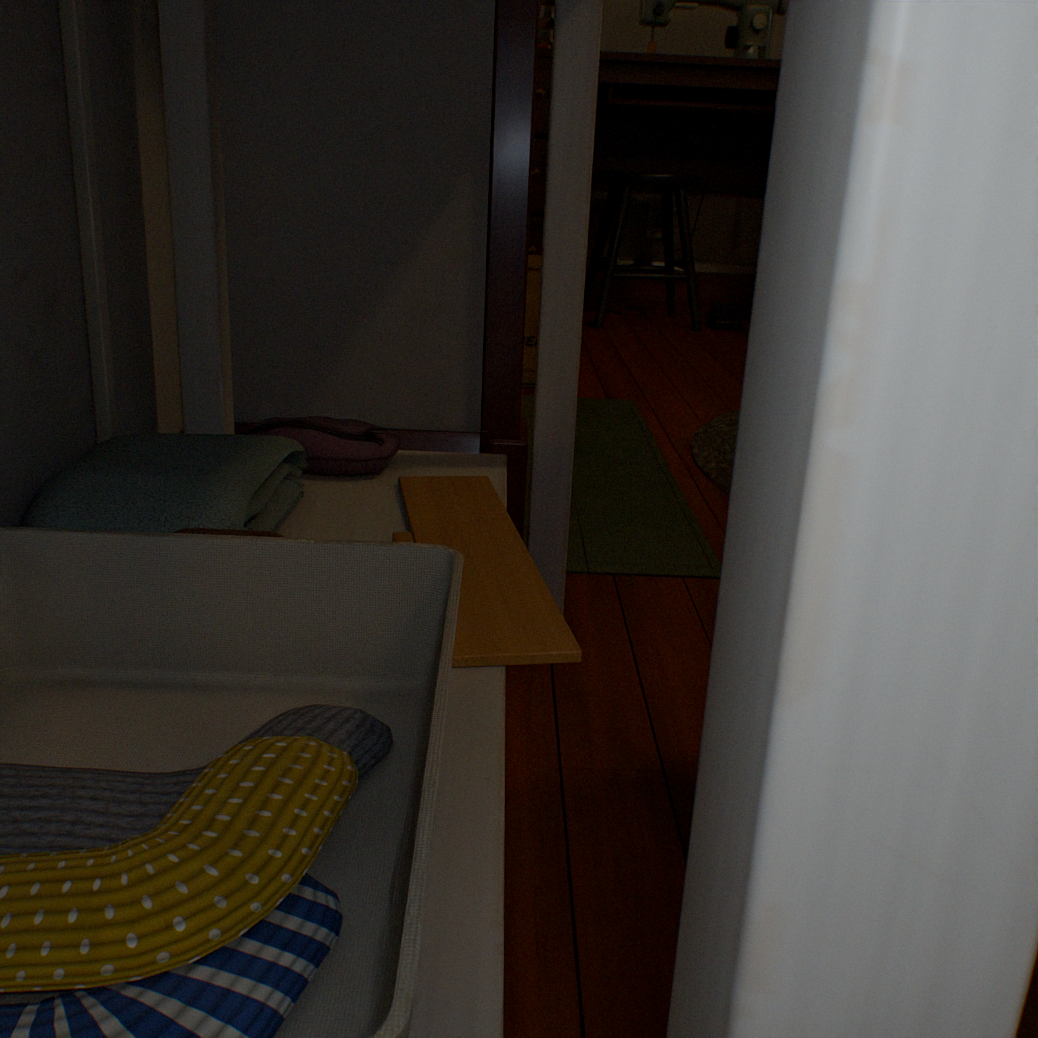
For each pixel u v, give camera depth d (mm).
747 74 2879
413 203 1085
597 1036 577
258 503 758
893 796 129
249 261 1104
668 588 1201
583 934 653
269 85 1047
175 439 839
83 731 510
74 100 792
